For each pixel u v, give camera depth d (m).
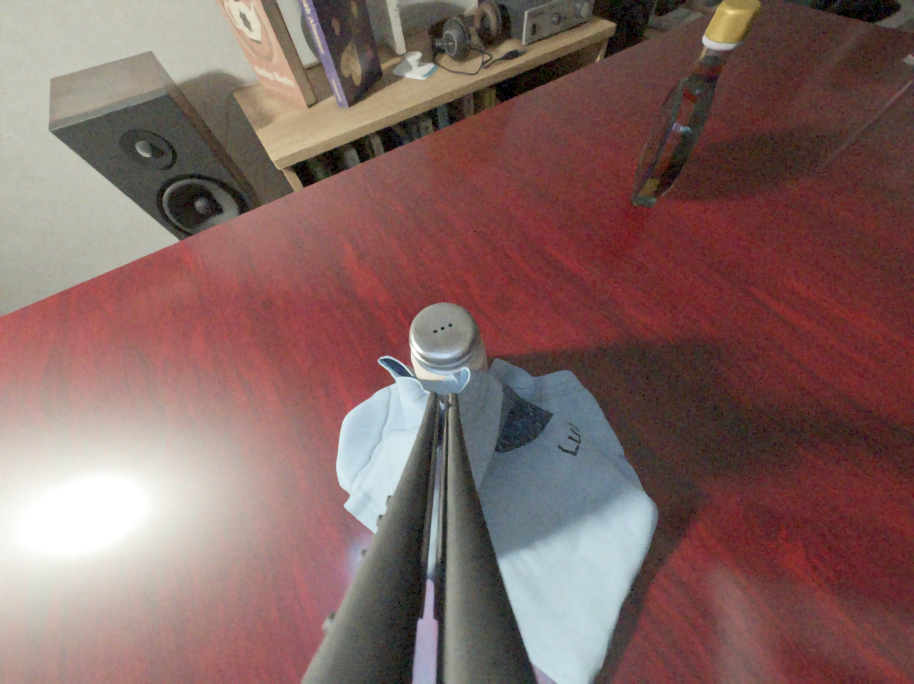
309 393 0.263
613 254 0.317
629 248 0.319
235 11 0.563
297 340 0.289
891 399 0.234
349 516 0.217
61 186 0.690
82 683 0.184
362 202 0.378
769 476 0.215
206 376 0.276
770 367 0.251
